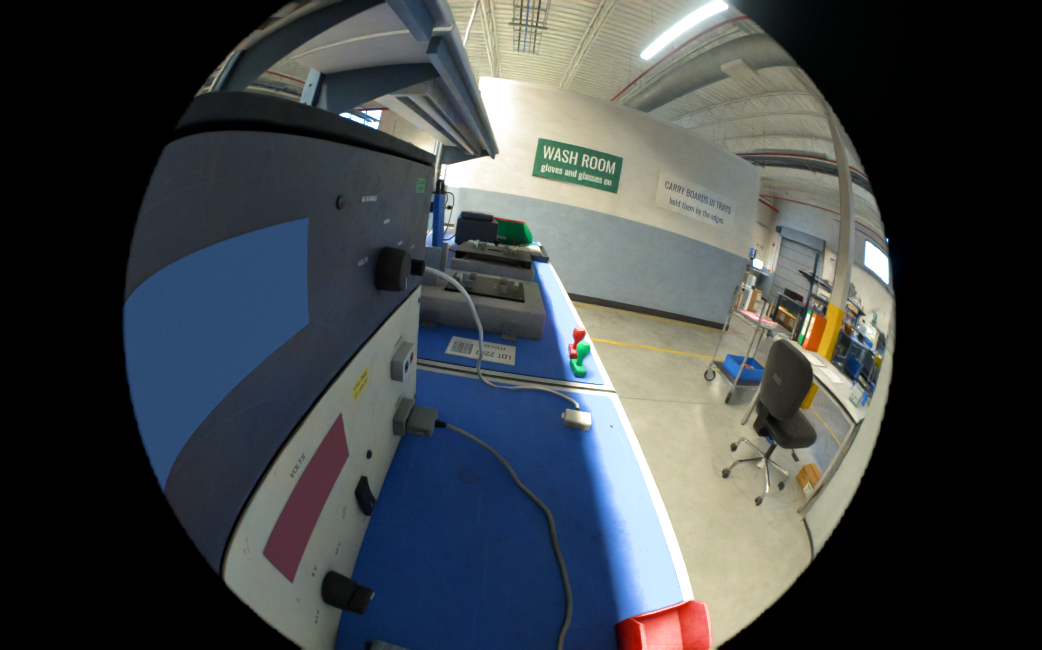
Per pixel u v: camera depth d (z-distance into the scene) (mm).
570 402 510
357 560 203
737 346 3866
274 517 97
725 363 2549
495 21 3774
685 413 2161
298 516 120
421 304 684
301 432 134
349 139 142
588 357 674
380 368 265
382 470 291
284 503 109
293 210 106
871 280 3458
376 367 254
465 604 188
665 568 227
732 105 4398
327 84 494
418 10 240
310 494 138
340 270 164
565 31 3892
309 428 143
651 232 4002
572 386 562
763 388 1390
